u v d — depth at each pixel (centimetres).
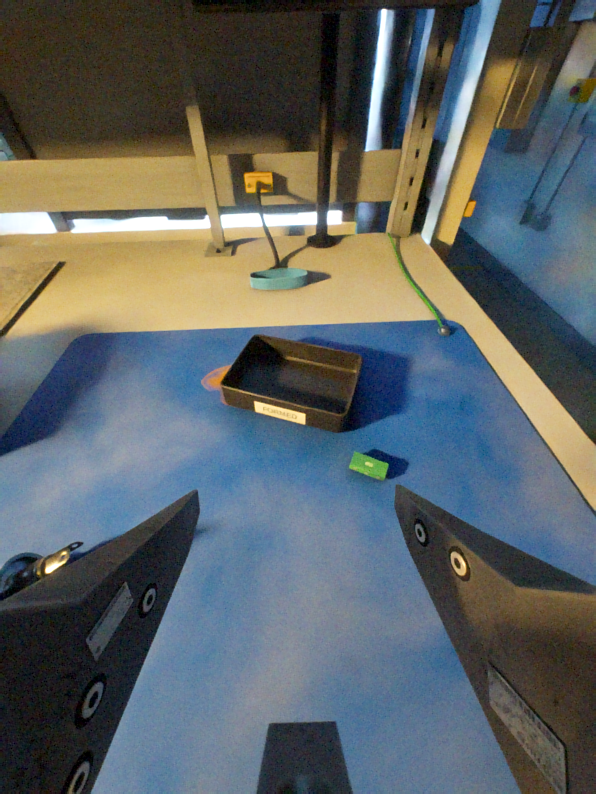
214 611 20.0
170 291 48.6
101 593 6.8
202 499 25.1
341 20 47.2
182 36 39.1
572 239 169.4
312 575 21.3
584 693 5.0
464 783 15.1
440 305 44.6
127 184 54.9
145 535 8.6
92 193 55.7
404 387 33.3
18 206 56.7
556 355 170.6
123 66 49.7
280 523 23.7
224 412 31.3
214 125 55.6
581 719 5.1
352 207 65.8
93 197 56.2
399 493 11.4
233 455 27.9
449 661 18.1
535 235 194.2
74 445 28.9
